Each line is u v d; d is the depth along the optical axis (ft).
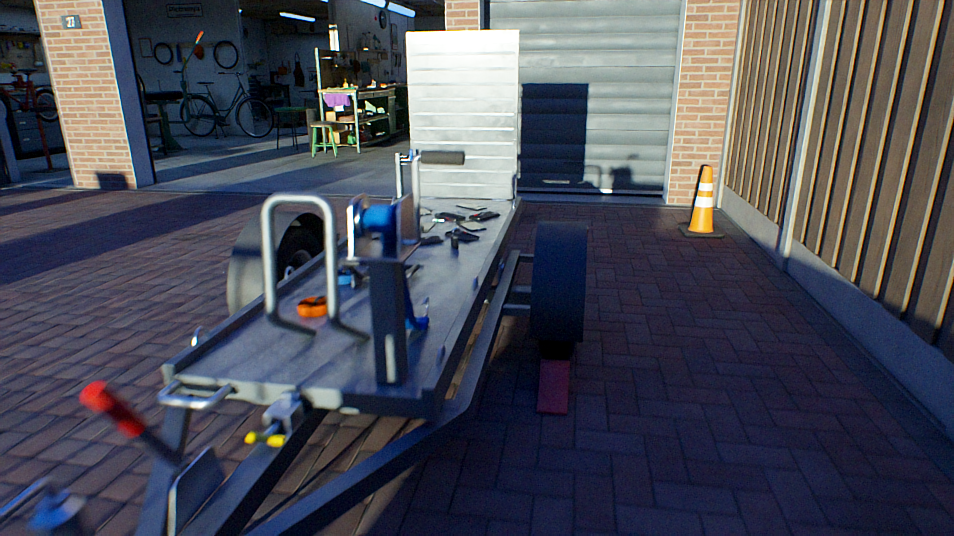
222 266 10.810
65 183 19.459
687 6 14.042
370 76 31.541
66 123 18.080
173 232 13.189
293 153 26.222
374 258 3.712
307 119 26.048
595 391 6.488
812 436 5.639
